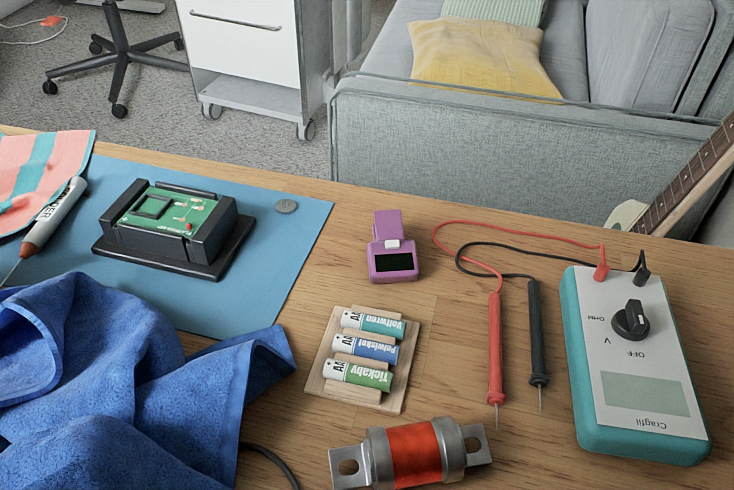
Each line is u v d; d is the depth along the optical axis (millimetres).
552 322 447
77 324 401
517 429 381
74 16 2675
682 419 353
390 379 385
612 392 365
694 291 474
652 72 1063
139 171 571
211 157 1898
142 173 569
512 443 373
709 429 384
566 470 361
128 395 335
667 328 404
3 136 610
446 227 524
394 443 332
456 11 1597
